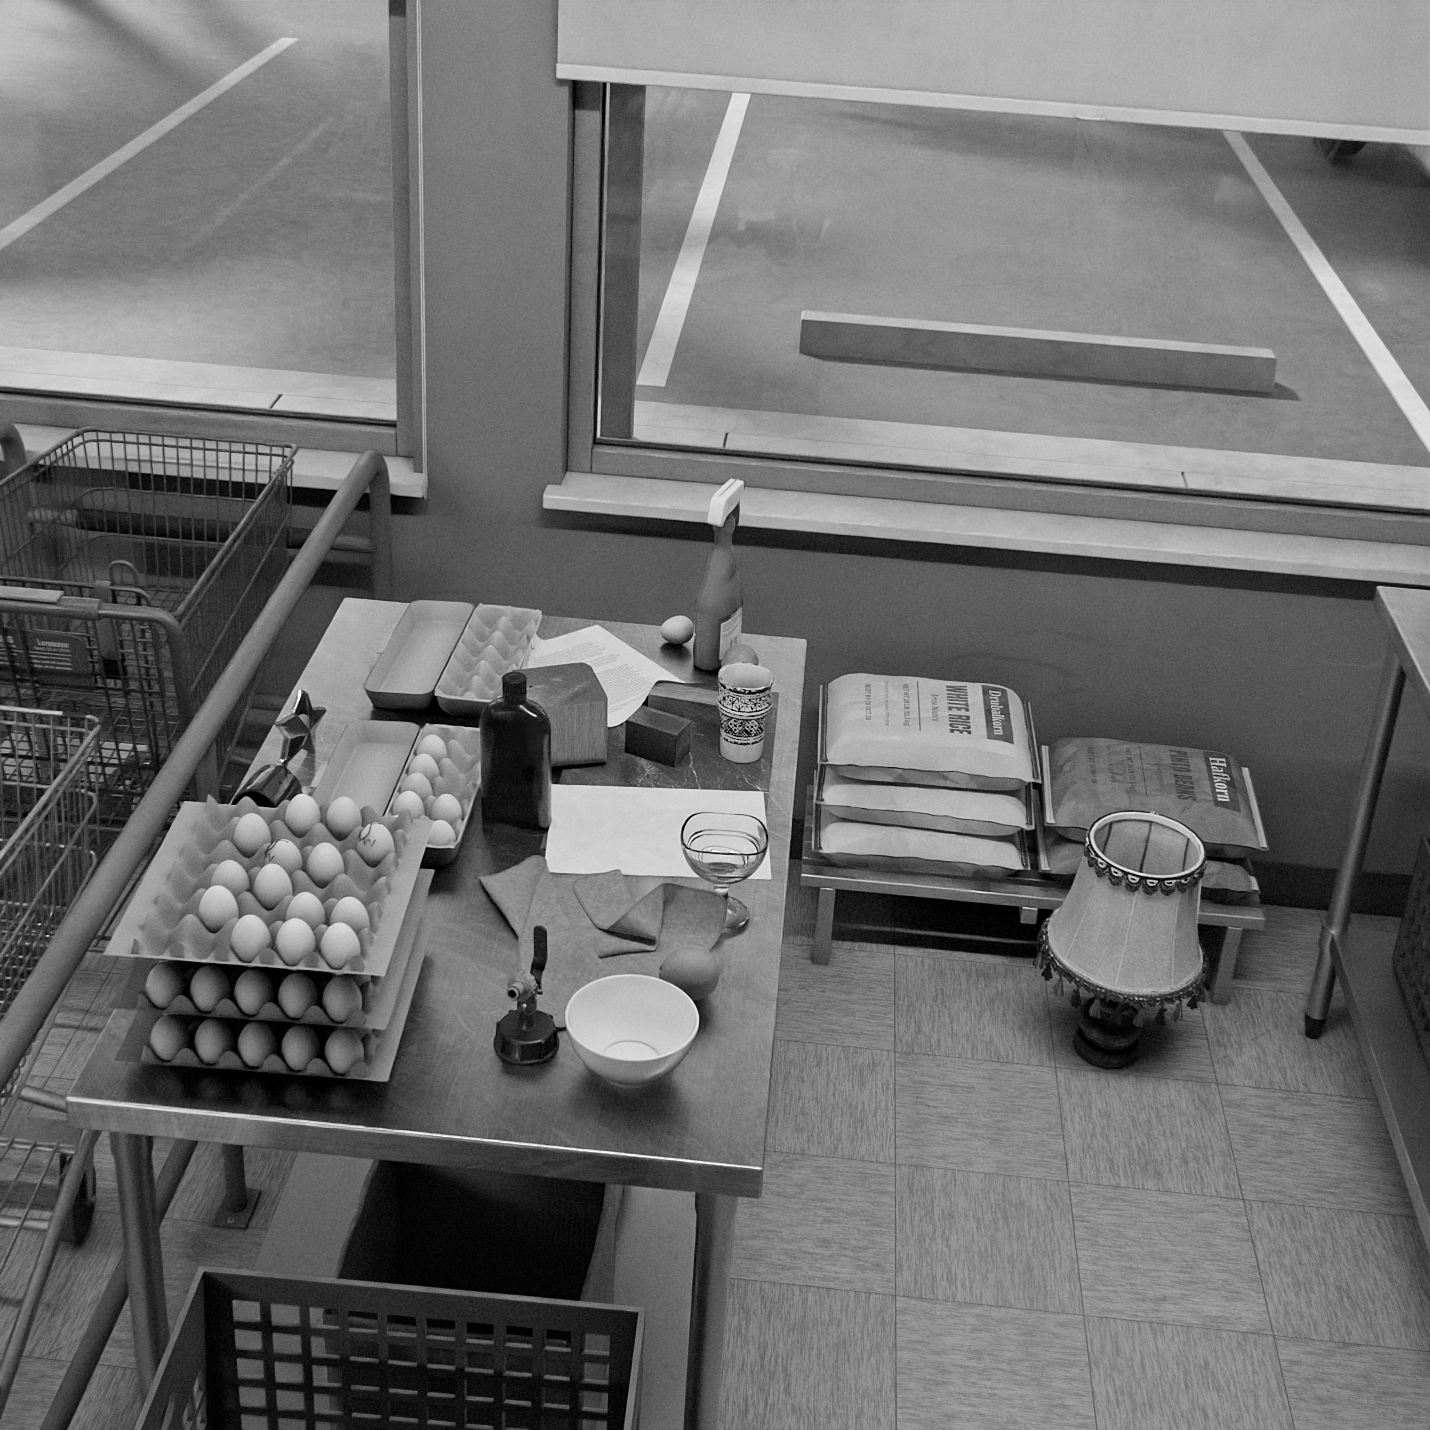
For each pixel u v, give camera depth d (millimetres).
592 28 3512
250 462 3933
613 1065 2108
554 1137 2092
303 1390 2138
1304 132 3483
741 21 3486
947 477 3941
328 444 4002
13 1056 2188
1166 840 3631
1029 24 3449
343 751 2726
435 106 3614
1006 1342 3090
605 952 2369
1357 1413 3006
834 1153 3447
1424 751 4024
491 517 3964
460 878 2503
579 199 3740
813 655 4041
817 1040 3718
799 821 4211
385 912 2152
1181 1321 3150
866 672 4048
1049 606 3951
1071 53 3464
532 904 2444
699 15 3487
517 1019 2221
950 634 3995
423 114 3622
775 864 2574
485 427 3881
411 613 3097
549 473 3913
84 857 2947
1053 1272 3228
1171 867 3645
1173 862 3637
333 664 2980
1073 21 3441
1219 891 3803
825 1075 3630
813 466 3951
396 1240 2645
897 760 3735
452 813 2547
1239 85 3465
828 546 3933
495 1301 2064
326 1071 2118
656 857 2567
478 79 3586
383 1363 2113
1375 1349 3122
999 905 4147
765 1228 3277
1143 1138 3529
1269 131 3487
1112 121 3502
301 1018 2090
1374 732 3513
